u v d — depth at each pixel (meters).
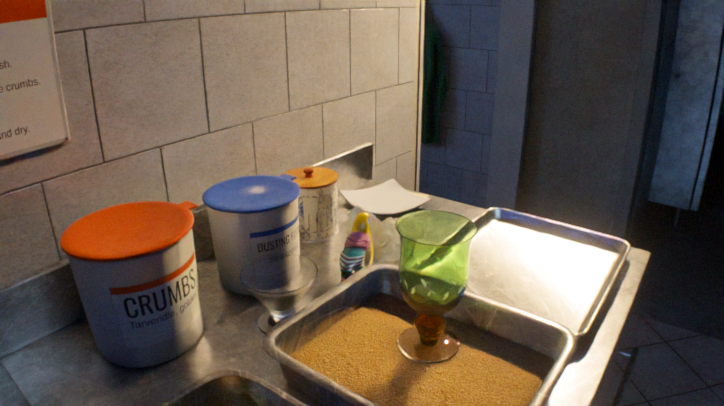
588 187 2.183
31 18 0.585
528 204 2.392
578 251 0.927
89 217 0.665
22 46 0.585
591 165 2.145
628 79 1.937
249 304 0.780
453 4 2.306
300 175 0.989
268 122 0.992
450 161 2.587
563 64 2.084
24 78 0.598
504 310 0.651
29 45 0.592
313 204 0.948
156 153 0.803
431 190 2.715
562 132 2.182
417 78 1.410
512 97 2.215
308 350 0.634
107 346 0.622
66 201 0.694
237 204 0.760
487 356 0.619
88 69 0.677
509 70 2.183
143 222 0.652
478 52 2.307
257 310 0.765
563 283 0.823
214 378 0.531
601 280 0.828
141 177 0.790
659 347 1.977
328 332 0.674
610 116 2.030
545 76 2.150
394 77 1.311
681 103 2.801
